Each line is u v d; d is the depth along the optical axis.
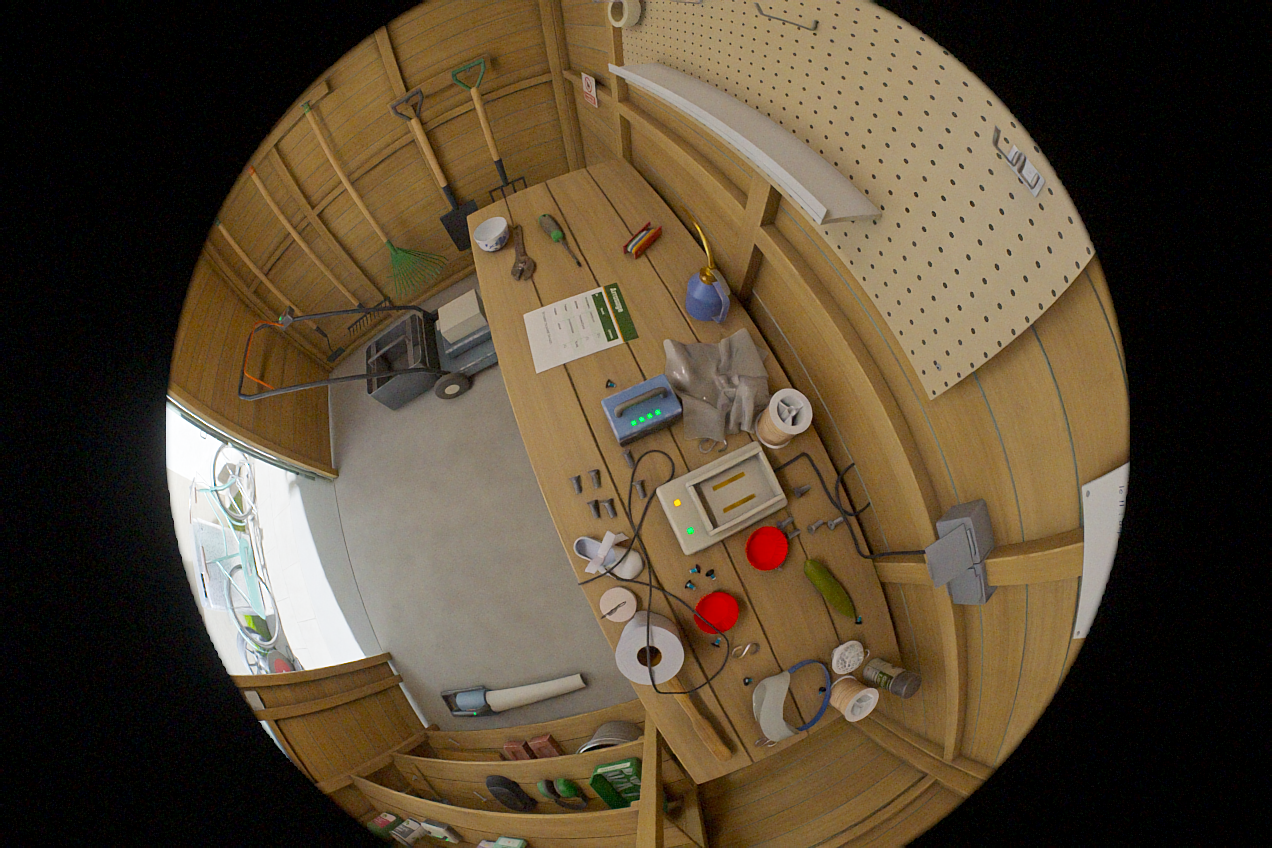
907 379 0.419
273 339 1.075
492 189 1.338
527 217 0.842
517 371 0.716
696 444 0.670
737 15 0.175
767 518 0.632
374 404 1.665
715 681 0.553
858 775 0.485
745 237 0.603
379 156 0.816
